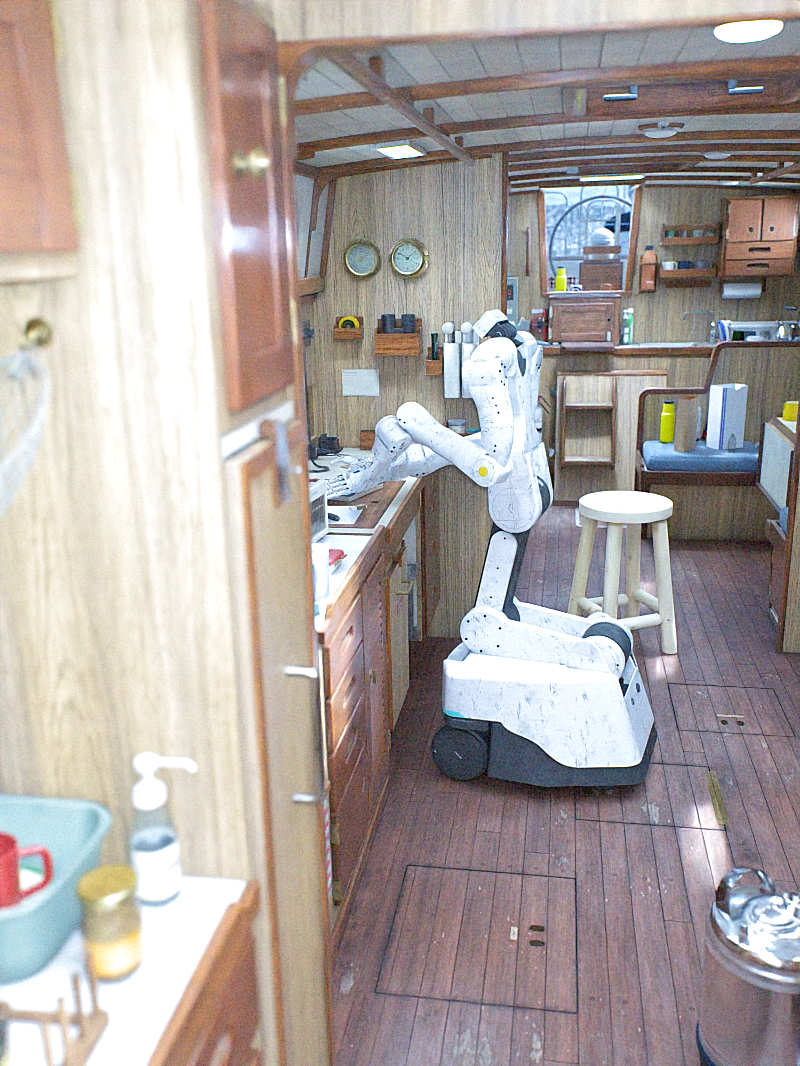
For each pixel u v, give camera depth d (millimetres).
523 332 3037
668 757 3224
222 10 962
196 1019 964
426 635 4231
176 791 1145
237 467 1042
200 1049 993
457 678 2975
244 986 1122
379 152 3164
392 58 1804
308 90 2045
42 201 890
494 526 3033
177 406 1013
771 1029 1848
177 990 998
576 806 2955
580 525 5862
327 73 1885
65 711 1138
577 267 9460
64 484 1058
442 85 2095
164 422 1020
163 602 1079
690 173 5378
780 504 4695
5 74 839
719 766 3165
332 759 2248
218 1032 1039
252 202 1083
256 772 1143
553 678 2928
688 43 1821
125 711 1126
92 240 978
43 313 1007
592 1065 2037
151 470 1037
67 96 943
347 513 3062
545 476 3044
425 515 3658
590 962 2321
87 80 936
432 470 3185
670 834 2809
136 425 1026
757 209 6126
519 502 2935
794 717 3478
